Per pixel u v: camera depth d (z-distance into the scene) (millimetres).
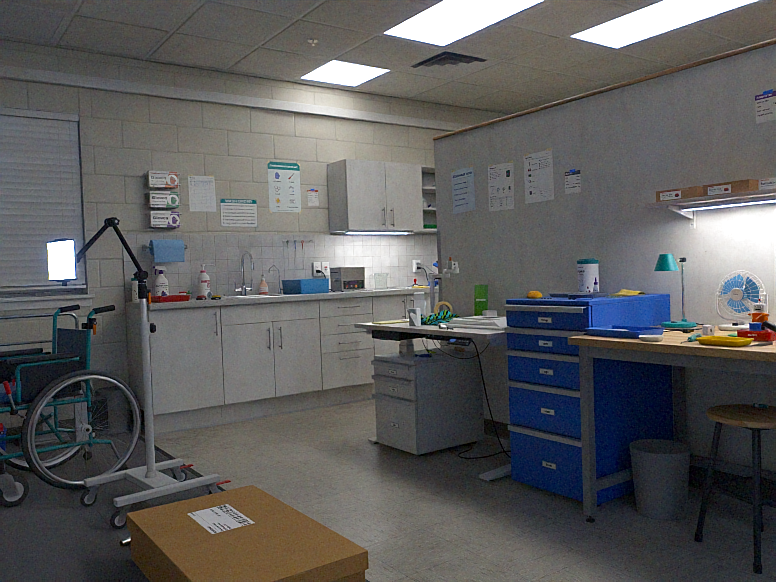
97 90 4860
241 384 4882
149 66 5070
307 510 3027
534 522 2787
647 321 3101
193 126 5266
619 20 4598
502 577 2304
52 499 3314
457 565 2410
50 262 2939
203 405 4719
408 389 3814
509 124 3997
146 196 5060
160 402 4547
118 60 4942
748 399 2926
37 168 4668
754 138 2854
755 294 2716
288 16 4299
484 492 3182
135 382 4846
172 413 4659
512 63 5470
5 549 2708
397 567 2411
